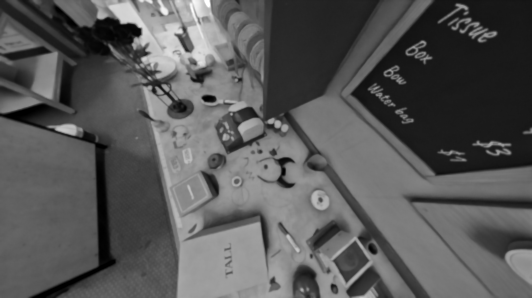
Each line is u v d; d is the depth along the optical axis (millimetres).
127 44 441
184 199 507
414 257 426
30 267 766
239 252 404
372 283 463
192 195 514
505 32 154
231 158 686
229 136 658
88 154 1339
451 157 240
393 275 515
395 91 269
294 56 236
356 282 497
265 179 649
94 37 402
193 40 1108
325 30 222
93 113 1763
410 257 440
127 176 1445
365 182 469
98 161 1499
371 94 313
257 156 698
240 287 371
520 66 155
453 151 234
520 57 152
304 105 589
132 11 777
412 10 202
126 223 1264
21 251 764
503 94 171
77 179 1161
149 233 1239
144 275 1114
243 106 662
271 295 475
